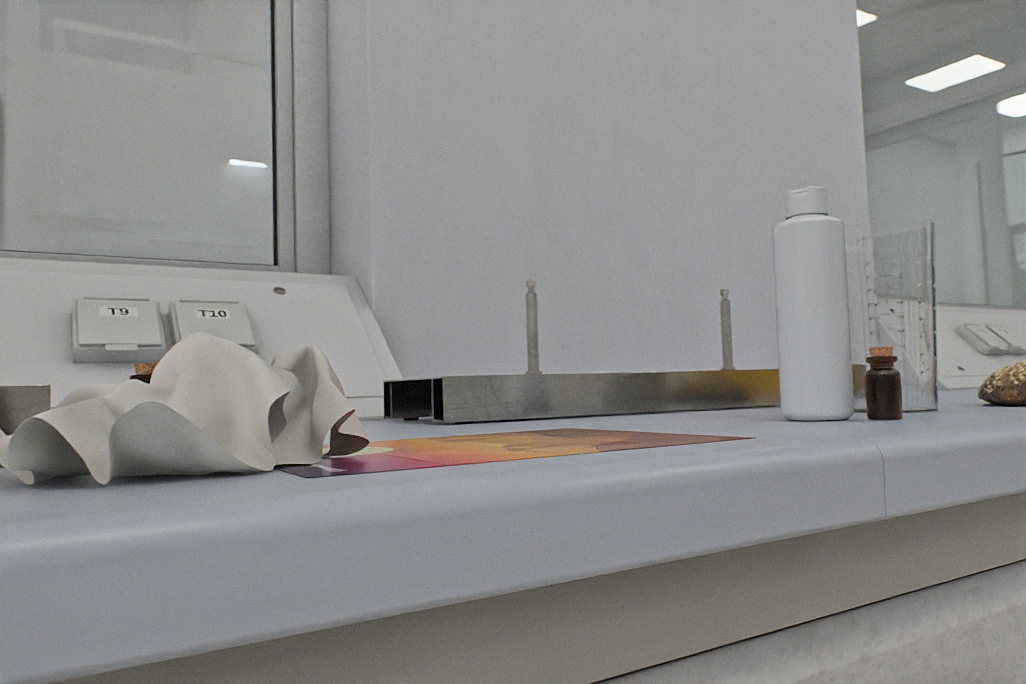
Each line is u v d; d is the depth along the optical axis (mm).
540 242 1104
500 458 328
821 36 1480
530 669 310
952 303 1999
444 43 1042
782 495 333
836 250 540
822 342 534
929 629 444
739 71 1350
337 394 330
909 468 383
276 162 1096
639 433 462
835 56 1499
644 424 567
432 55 1031
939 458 397
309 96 1107
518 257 1082
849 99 1514
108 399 300
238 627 213
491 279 1057
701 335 1260
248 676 254
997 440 429
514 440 435
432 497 249
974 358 1548
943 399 911
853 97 1522
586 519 277
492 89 1078
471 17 1067
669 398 765
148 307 790
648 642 343
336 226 1089
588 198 1155
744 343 1312
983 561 491
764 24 1394
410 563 241
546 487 271
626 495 287
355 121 1023
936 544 465
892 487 374
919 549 455
